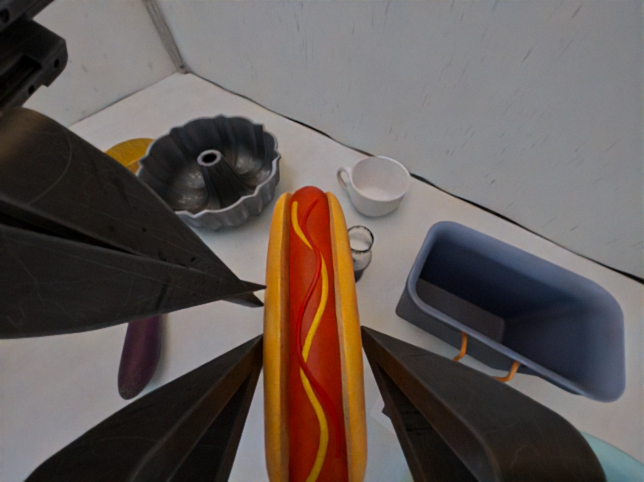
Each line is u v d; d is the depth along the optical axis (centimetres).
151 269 5.9
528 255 27.3
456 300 38.2
